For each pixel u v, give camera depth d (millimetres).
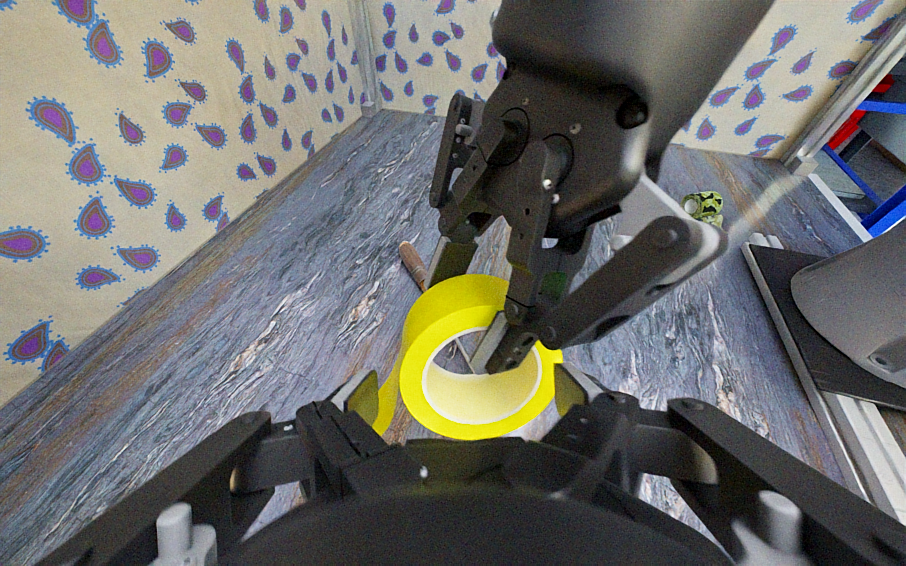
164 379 459
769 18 713
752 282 587
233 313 537
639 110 89
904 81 1444
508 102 132
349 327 519
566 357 484
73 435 408
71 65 423
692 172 848
